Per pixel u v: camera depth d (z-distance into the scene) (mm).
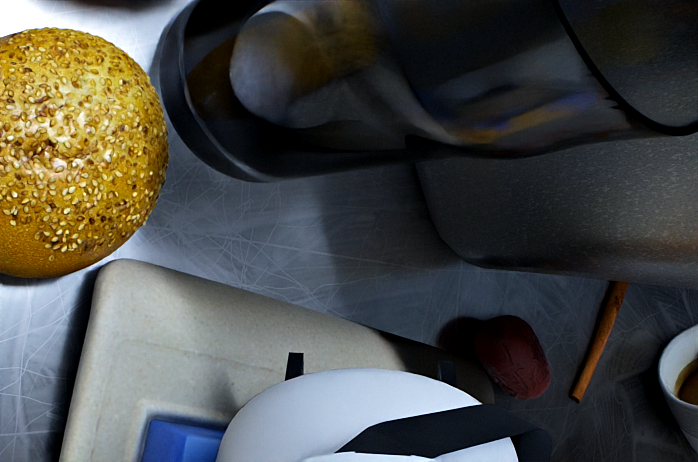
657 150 207
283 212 277
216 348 247
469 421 167
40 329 235
